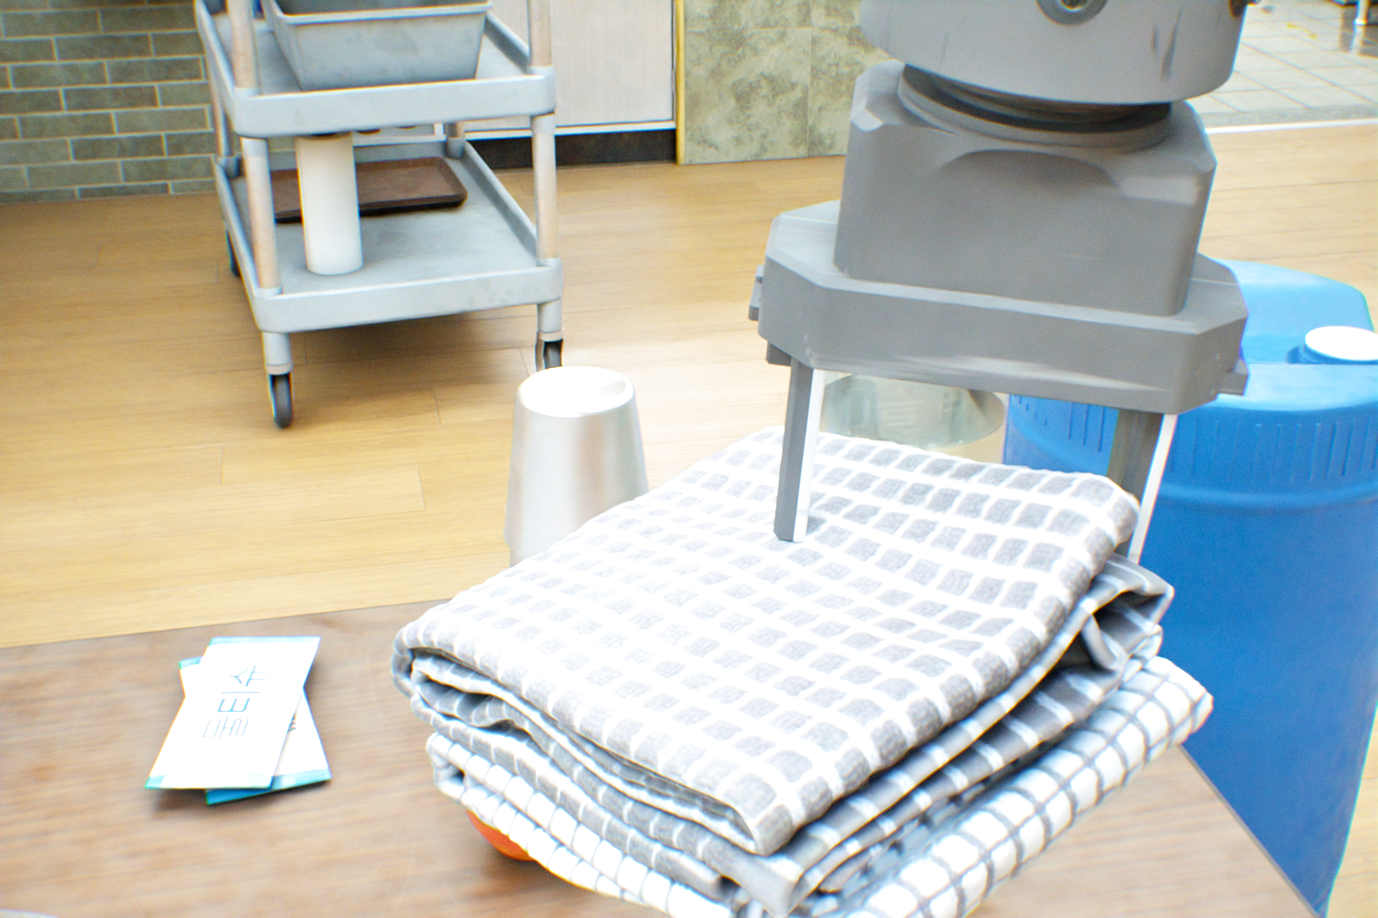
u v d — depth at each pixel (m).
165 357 3.133
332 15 2.657
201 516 2.590
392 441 2.827
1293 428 1.349
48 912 0.722
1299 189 4.097
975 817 0.417
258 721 0.822
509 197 3.210
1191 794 0.800
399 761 0.818
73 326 3.264
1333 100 4.841
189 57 3.881
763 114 4.225
